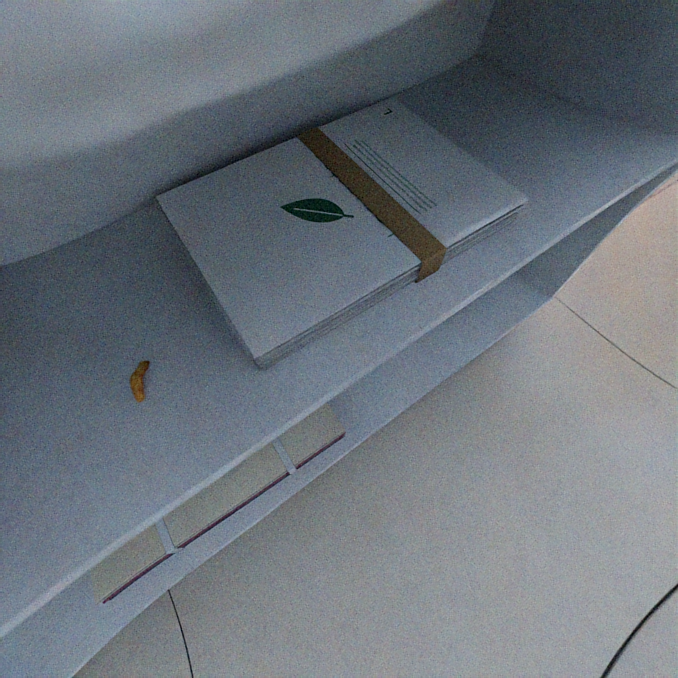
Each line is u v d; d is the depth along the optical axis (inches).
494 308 28.98
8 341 14.67
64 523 11.53
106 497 11.83
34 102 3.13
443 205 15.82
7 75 3.02
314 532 25.30
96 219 17.20
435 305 15.11
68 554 11.16
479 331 28.02
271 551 24.79
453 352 27.22
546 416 28.82
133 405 13.30
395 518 25.62
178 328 14.81
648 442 27.81
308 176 17.03
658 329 32.29
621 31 19.47
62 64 3.08
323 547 24.86
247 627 22.86
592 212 17.43
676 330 32.21
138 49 3.21
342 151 17.75
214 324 14.87
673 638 23.22
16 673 19.88
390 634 22.57
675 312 33.06
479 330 28.06
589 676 22.24
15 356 14.35
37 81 3.08
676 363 30.78
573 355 31.26
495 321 28.41
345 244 15.02
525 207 17.67
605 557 24.46
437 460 27.40
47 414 13.20
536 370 30.68
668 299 33.71
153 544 20.22
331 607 23.25
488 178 16.59
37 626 20.41
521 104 21.63
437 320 14.90
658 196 39.68
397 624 22.79
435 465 27.24
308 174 17.09
